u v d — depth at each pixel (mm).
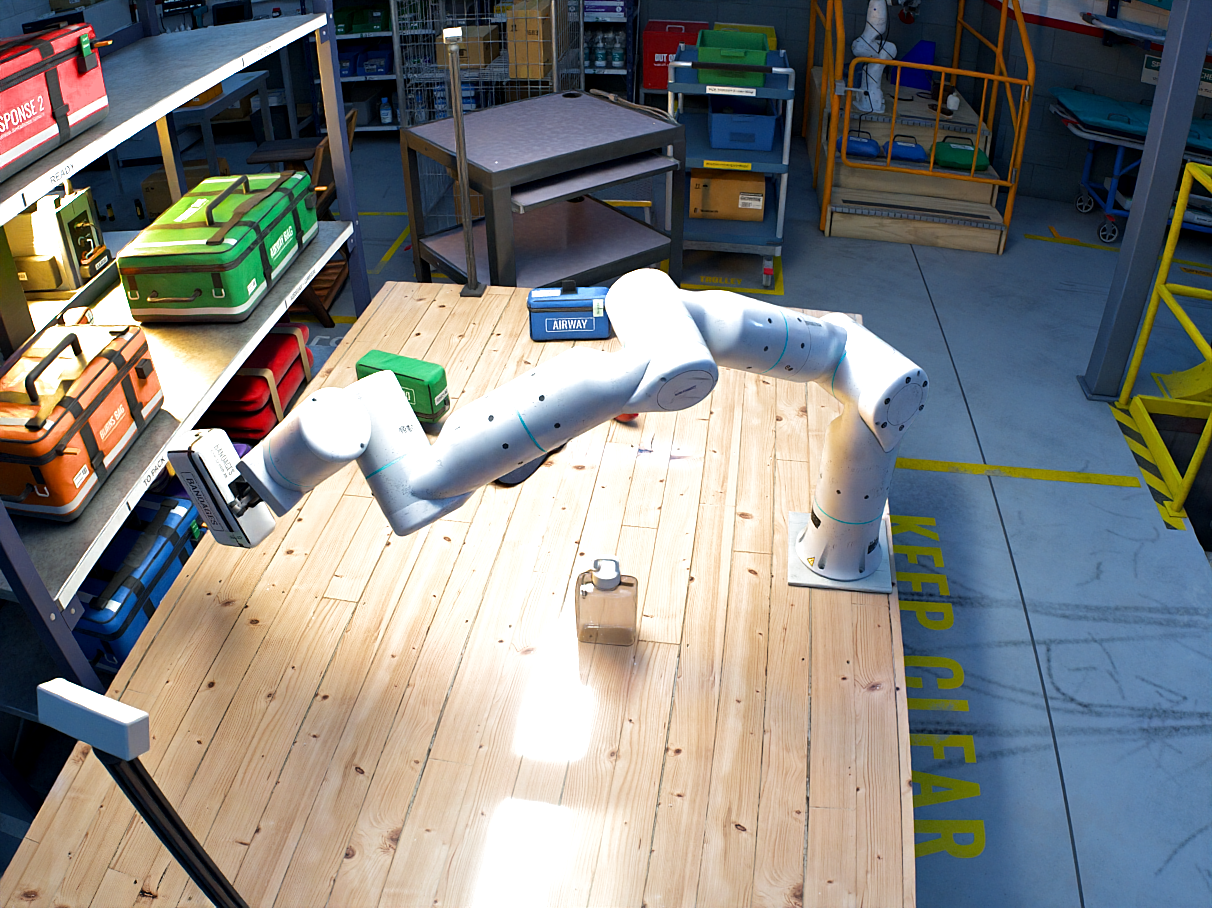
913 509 2781
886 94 4916
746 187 3911
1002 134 4825
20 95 1078
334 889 1083
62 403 1336
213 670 1378
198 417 1665
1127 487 2841
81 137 1255
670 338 1105
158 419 1620
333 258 4288
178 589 1523
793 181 5039
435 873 1111
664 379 1097
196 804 1173
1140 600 2418
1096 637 2318
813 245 4331
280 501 1149
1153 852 1754
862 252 4278
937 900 1740
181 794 1185
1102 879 1721
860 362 1319
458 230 2887
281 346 2307
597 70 5201
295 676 1376
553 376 1116
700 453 1826
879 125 4547
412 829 1165
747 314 1199
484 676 1385
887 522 1654
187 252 1797
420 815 1184
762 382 2030
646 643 1436
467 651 1425
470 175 2339
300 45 5740
